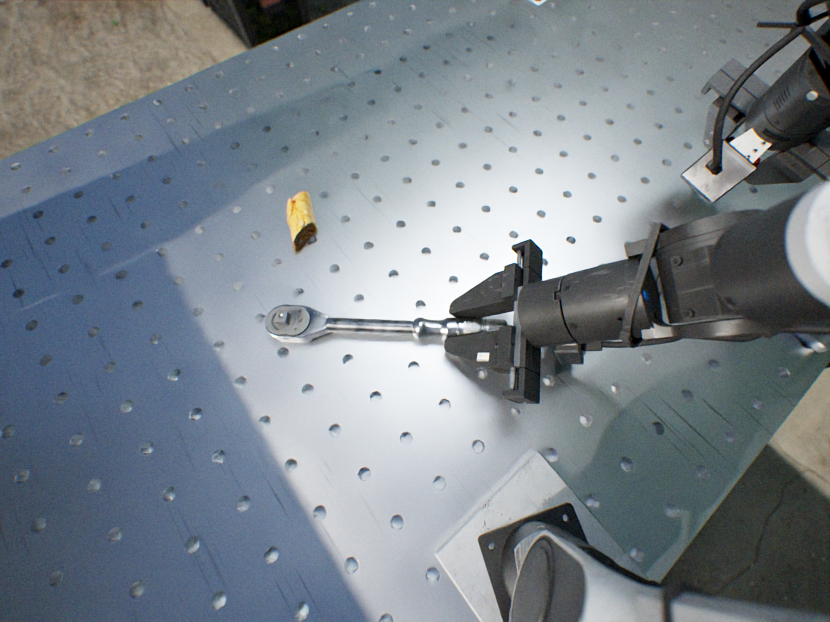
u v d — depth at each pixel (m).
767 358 0.372
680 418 0.348
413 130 0.500
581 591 0.142
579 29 0.595
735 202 0.453
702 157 0.333
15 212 0.441
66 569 0.297
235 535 0.307
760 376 0.365
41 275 0.406
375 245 0.425
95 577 0.295
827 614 0.932
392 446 0.336
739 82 0.260
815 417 1.129
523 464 0.322
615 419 0.347
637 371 0.366
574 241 0.433
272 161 0.476
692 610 0.113
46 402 0.351
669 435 0.342
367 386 0.359
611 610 0.134
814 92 0.246
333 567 0.299
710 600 0.113
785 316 0.158
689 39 0.586
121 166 0.471
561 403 0.353
